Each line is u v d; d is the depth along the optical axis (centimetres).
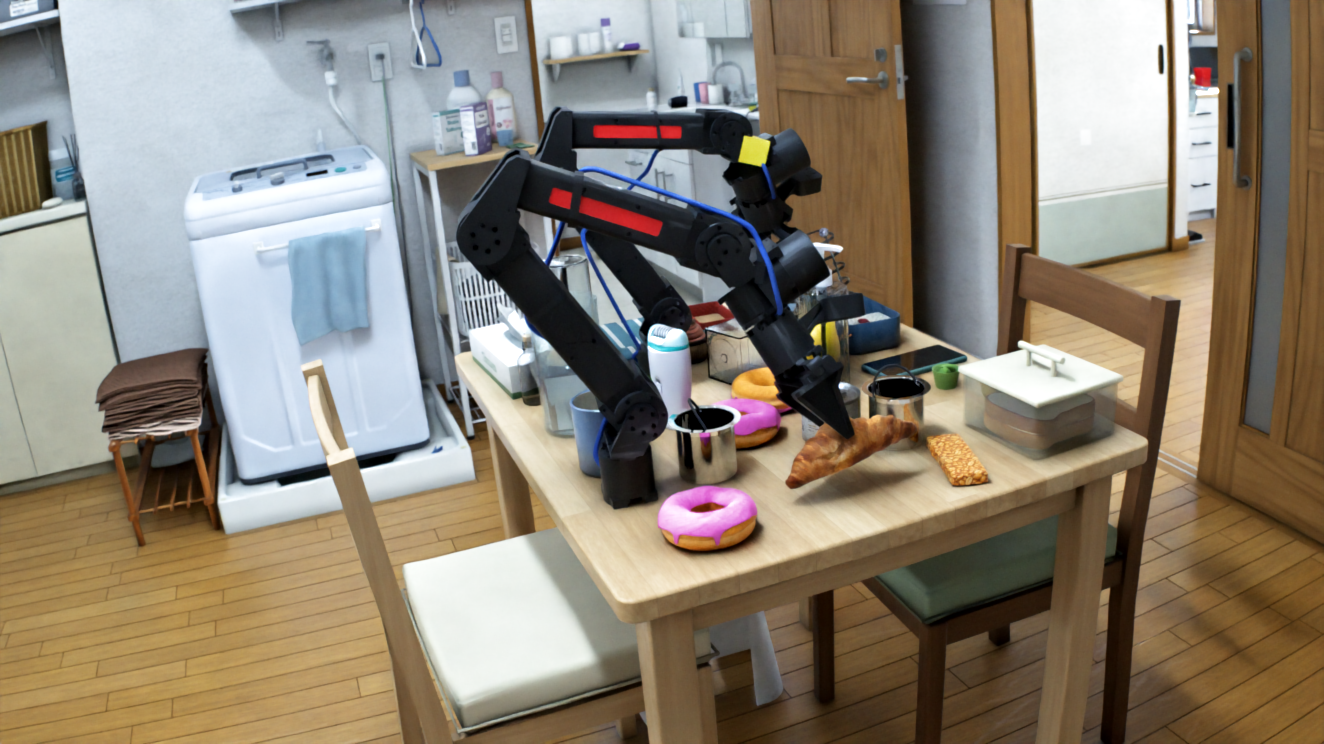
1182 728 170.2
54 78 315.4
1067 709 137.5
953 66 320.2
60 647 226.6
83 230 304.8
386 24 324.4
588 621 145.0
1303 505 222.2
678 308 153.2
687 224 112.6
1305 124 201.3
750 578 106.2
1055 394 120.2
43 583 257.7
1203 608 204.1
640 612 102.7
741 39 452.2
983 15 299.6
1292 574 209.7
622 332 183.2
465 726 131.3
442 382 365.8
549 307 112.9
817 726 187.0
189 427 272.7
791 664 206.4
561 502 124.1
